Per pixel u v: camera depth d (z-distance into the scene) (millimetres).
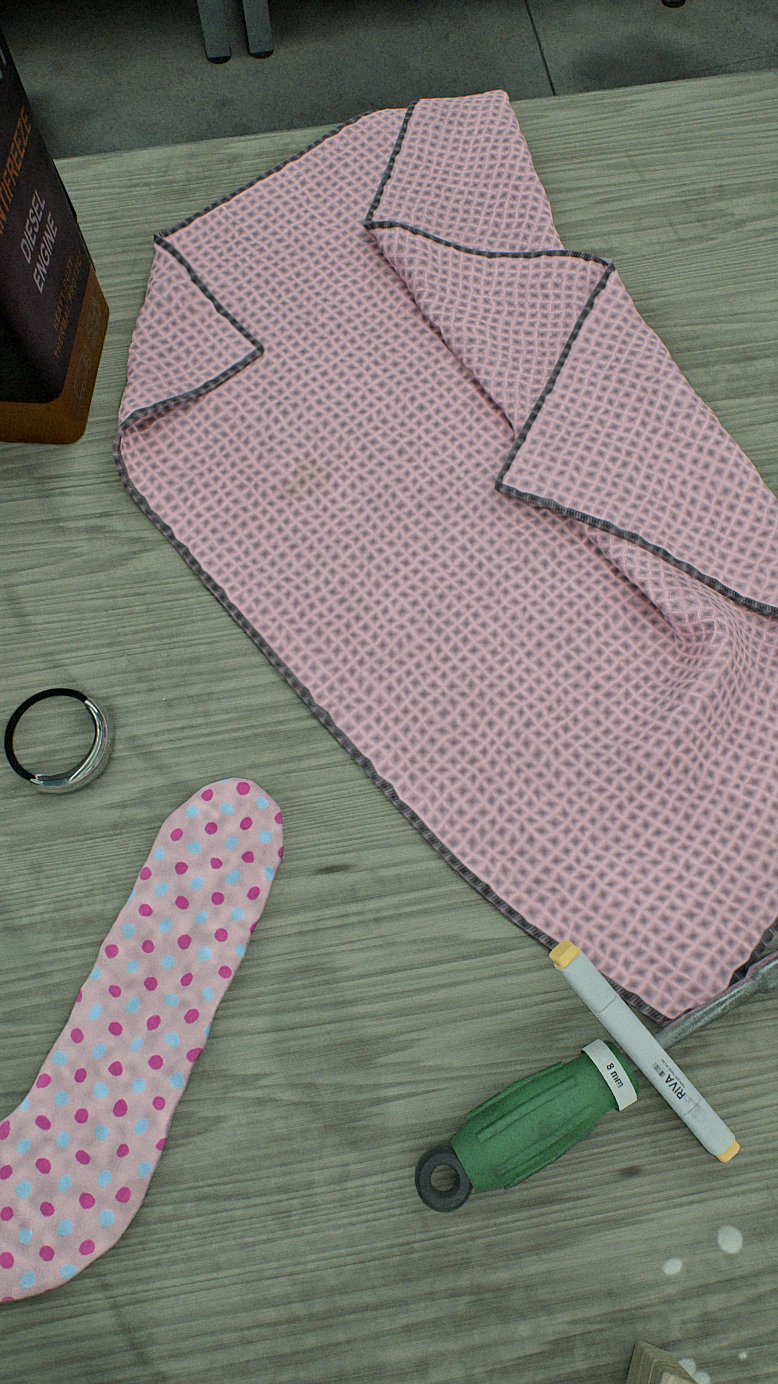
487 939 459
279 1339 403
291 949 458
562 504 521
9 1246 408
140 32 1827
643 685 499
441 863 472
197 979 446
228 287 593
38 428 544
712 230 611
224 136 1732
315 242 605
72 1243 409
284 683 506
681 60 1790
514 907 460
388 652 507
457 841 472
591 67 1785
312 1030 445
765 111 647
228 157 636
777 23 1822
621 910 460
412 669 504
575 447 535
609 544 516
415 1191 422
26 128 459
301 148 638
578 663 504
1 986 453
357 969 455
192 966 448
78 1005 443
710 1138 414
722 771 483
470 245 600
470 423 557
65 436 551
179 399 553
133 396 548
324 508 538
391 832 478
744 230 611
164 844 468
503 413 559
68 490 548
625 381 548
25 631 517
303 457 550
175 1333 404
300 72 1787
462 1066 440
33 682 507
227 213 614
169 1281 411
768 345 579
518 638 509
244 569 525
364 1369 399
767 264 601
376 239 588
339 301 589
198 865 464
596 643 508
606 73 1780
